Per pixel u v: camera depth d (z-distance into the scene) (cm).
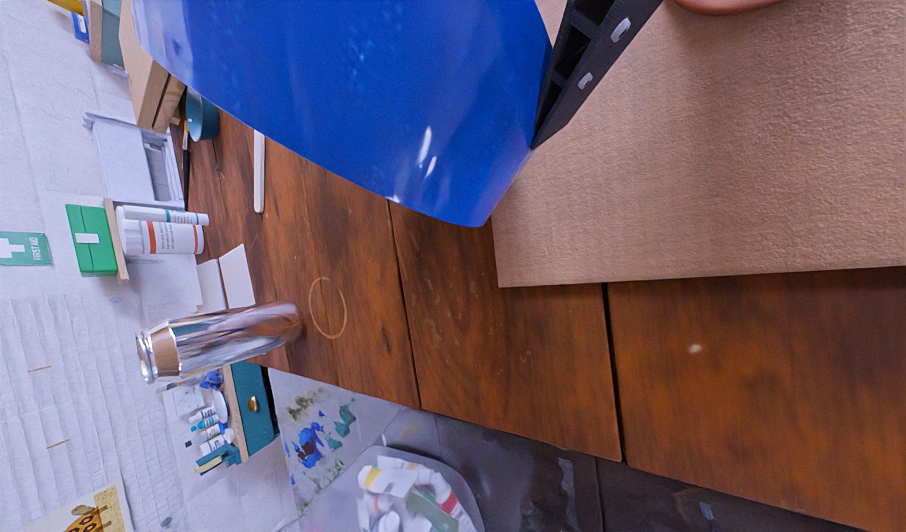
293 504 157.4
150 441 107.4
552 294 12.8
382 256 19.6
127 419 102.6
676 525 13.3
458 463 21.6
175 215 39.8
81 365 94.4
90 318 97.5
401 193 5.3
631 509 14.5
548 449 16.8
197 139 34.9
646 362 10.9
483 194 6.8
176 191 114.4
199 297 128.3
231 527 128.4
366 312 21.7
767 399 9.0
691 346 10.0
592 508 15.7
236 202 35.4
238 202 35.0
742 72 8.2
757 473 9.4
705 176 9.0
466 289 15.6
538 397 13.9
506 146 5.9
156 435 109.2
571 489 16.3
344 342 24.2
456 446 21.5
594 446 12.5
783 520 11.1
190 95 35.3
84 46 104.2
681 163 9.3
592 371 12.2
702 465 10.3
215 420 123.1
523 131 5.9
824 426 8.4
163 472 109.7
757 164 8.3
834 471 8.4
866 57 7.0
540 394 13.8
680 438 10.6
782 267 8.2
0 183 84.4
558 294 12.6
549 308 13.0
